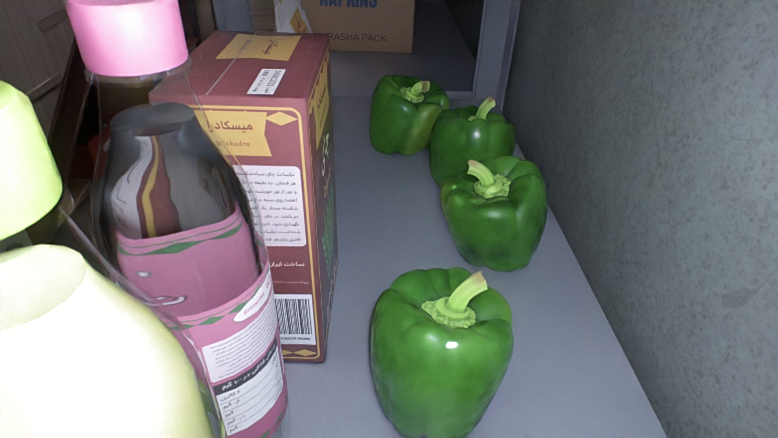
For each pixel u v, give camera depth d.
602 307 0.415
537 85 0.582
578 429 0.305
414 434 0.284
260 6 3.349
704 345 0.288
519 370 0.339
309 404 0.314
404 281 0.304
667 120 0.326
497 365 0.266
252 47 0.290
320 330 0.321
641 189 0.357
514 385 0.329
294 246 0.281
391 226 0.470
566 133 0.495
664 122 0.329
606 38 0.412
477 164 0.396
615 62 0.396
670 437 0.320
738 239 0.262
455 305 0.285
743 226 0.259
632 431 0.304
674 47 0.319
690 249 0.302
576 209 0.469
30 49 1.647
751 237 0.253
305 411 0.310
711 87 0.284
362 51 0.899
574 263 0.432
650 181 0.345
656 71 0.339
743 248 0.259
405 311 0.273
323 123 0.295
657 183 0.337
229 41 0.298
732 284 0.266
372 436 0.298
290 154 0.247
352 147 0.597
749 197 0.255
